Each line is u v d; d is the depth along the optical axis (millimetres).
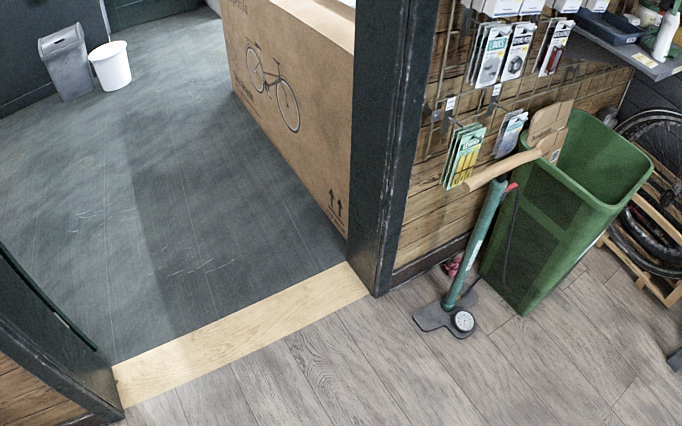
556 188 905
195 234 1480
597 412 1006
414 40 659
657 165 1383
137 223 1510
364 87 853
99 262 1367
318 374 1126
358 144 985
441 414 1043
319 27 1059
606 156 1064
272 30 1331
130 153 1823
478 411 1045
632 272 1380
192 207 1578
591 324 1229
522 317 1260
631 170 1001
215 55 2578
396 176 903
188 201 1601
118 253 1402
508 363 1147
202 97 2178
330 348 1186
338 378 1119
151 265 1372
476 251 1028
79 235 1454
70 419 863
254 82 1772
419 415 1042
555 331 1218
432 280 1364
